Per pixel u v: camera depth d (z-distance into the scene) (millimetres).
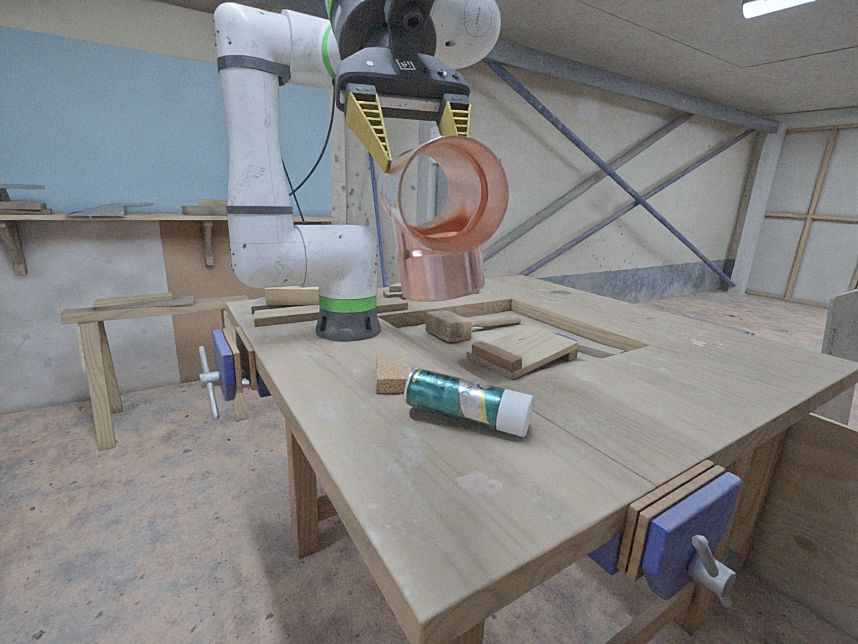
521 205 3662
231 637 1146
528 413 596
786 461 1300
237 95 776
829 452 1211
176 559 1374
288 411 685
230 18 746
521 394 614
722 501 528
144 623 1172
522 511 474
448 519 457
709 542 542
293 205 2481
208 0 2171
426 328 1184
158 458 1865
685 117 4393
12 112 1893
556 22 2704
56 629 1147
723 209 5552
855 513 1179
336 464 540
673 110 4454
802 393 805
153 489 1678
